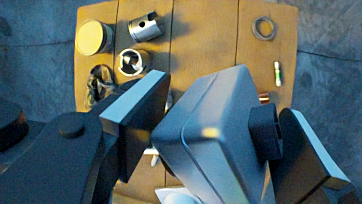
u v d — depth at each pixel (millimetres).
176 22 371
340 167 1117
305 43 997
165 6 367
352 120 1027
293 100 1097
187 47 379
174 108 57
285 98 363
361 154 1065
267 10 329
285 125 58
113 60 417
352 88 982
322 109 1062
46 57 1400
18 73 1529
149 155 455
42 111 1558
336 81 998
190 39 375
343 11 895
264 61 356
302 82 1059
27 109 1614
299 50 1018
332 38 944
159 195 465
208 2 350
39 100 1536
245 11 340
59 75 1406
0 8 1385
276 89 363
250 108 55
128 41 400
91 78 405
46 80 1456
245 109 51
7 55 1505
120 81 425
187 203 416
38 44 1391
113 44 408
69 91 1415
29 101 1578
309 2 925
